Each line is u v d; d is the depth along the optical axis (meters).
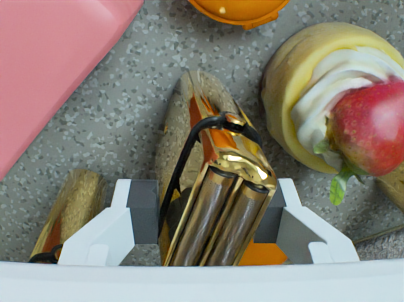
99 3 0.068
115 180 0.224
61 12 0.066
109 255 0.105
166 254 0.127
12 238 0.235
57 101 0.075
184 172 0.129
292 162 0.232
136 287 0.085
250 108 0.214
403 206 0.212
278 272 0.090
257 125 0.219
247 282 0.087
